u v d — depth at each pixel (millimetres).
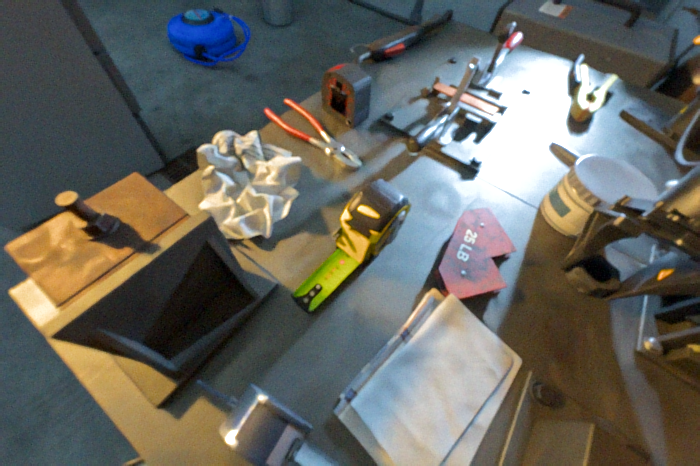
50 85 1011
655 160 488
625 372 298
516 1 846
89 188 1316
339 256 338
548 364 296
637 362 304
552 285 346
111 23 2274
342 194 399
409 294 327
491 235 359
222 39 2044
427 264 349
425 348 288
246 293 302
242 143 387
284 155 402
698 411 282
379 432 248
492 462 249
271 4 2316
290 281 325
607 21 808
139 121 1288
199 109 1795
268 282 310
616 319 328
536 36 807
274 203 364
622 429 270
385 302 320
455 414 260
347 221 296
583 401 280
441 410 261
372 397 262
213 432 246
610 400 282
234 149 395
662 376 298
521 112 539
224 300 296
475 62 403
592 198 337
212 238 237
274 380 270
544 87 593
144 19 2350
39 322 284
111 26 2249
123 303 198
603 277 341
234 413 214
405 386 269
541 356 300
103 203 227
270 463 198
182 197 377
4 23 852
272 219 350
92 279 194
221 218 353
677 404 285
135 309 211
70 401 946
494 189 426
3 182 1100
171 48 2150
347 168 424
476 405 266
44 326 172
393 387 268
